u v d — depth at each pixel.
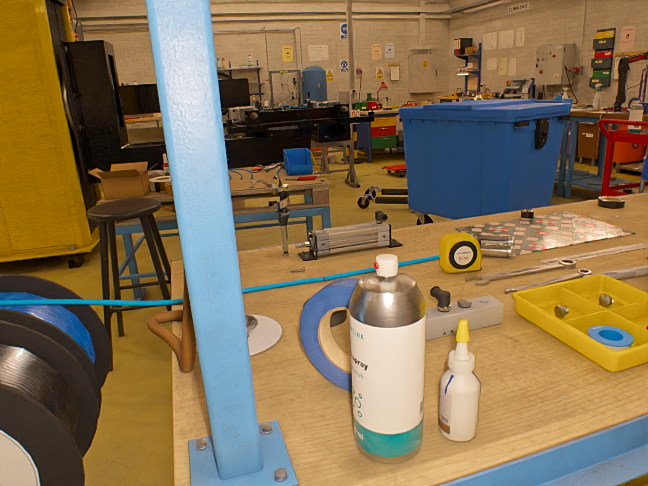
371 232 0.963
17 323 0.647
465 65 9.842
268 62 9.384
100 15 8.166
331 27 9.551
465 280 0.802
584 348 0.562
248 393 0.388
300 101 9.360
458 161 3.369
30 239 3.535
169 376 2.128
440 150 3.469
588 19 6.830
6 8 3.058
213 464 0.426
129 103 6.134
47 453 0.538
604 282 0.719
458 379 0.429
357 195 5.438
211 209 0.336
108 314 2.138
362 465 0.424
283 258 0.959
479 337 0.626
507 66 8.697
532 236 0.998
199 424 0.488
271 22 9.181
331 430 0.470
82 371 0.659
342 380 0.529
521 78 8.026
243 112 3.701
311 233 0.960
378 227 0.964
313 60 9.635
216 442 0.394
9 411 0.511
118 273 2.366
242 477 0.409
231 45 9.086
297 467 0.426
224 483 0.404
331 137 5.521
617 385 0.509
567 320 0.603
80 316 0.802
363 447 0.427
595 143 6.344
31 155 3.365
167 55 0.299
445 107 3.287
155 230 2.312
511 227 1.066
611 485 0.430
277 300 0.770
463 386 0.426
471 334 0.634
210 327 0.361
